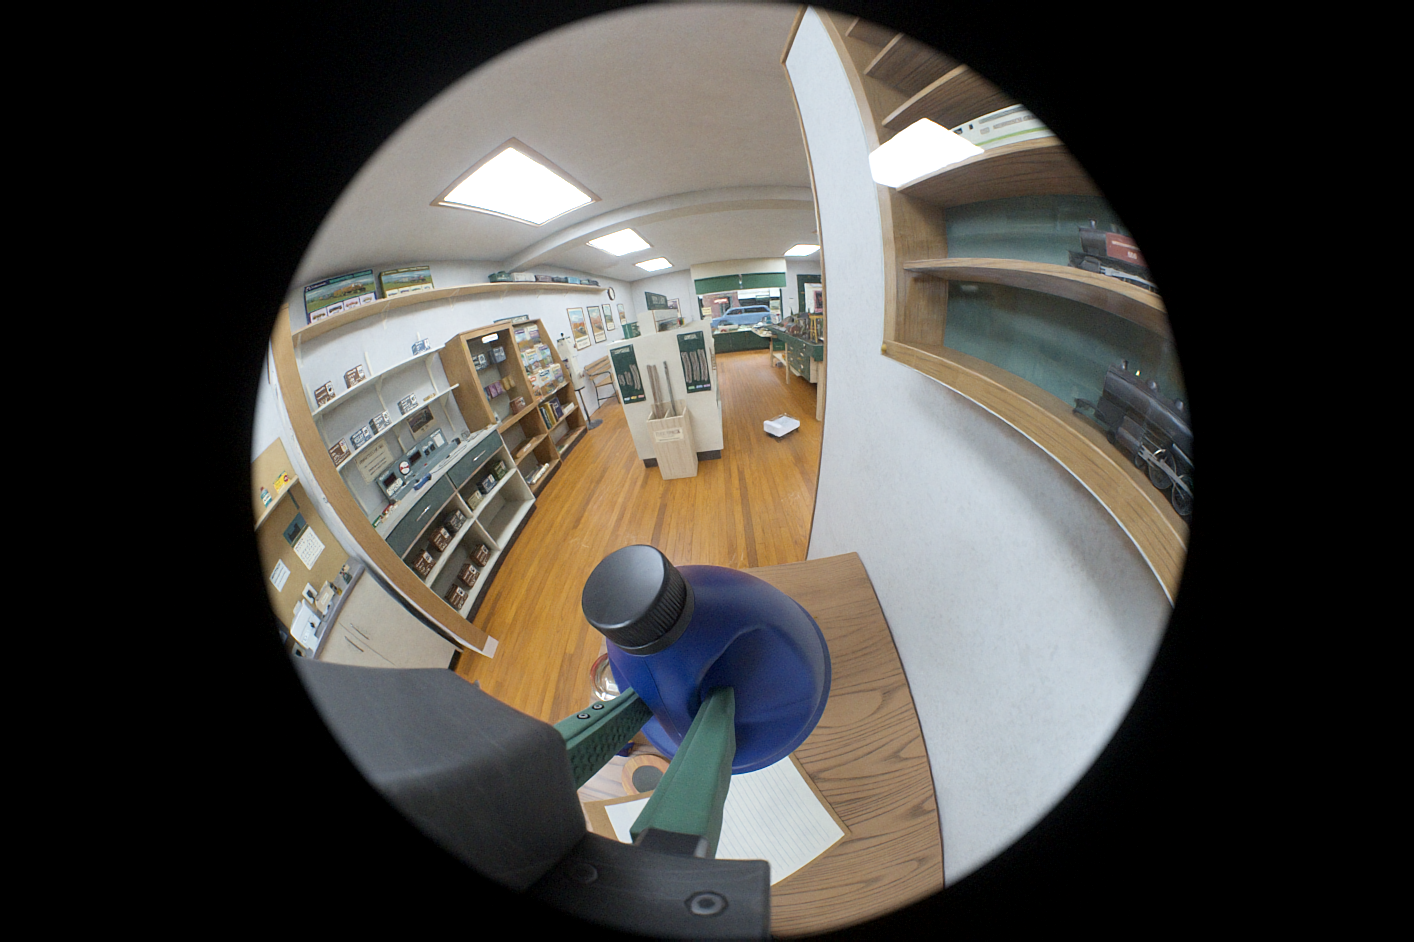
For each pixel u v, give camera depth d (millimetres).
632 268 4543
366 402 608
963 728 142
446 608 747
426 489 933
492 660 909
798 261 5838
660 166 1088
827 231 418
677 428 1963
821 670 122
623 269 4415
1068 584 78
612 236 2378
